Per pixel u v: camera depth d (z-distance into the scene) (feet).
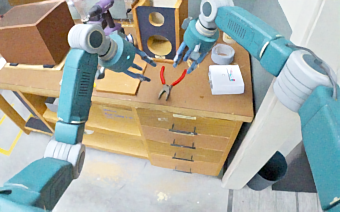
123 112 3.764
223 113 2.595
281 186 4.468
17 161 5.145
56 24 3.039
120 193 4.618
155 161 4.499
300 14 1.420
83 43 1.397
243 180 3.967
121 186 4.726
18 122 5.264
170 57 3.154
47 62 3.205
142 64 3.155
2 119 6.164
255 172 3.524
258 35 1.306
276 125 2.285
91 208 4.379
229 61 3.104
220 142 3.230
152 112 2.924
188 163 4.207
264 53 1.268
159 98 2.743
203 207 4.341
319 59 0.981
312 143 0.831
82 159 1.587
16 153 5.314
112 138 5.041
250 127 2.815
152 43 3.498
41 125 5.348
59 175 1.151
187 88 2.864
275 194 4.376
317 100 0.881
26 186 0.855
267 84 2.389
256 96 2.874
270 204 4.240
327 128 0.750
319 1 1.132
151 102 2.734
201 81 2.939
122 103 2.875
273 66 1.223
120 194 4.602
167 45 3.439
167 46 3.420
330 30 1.242
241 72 3.028
